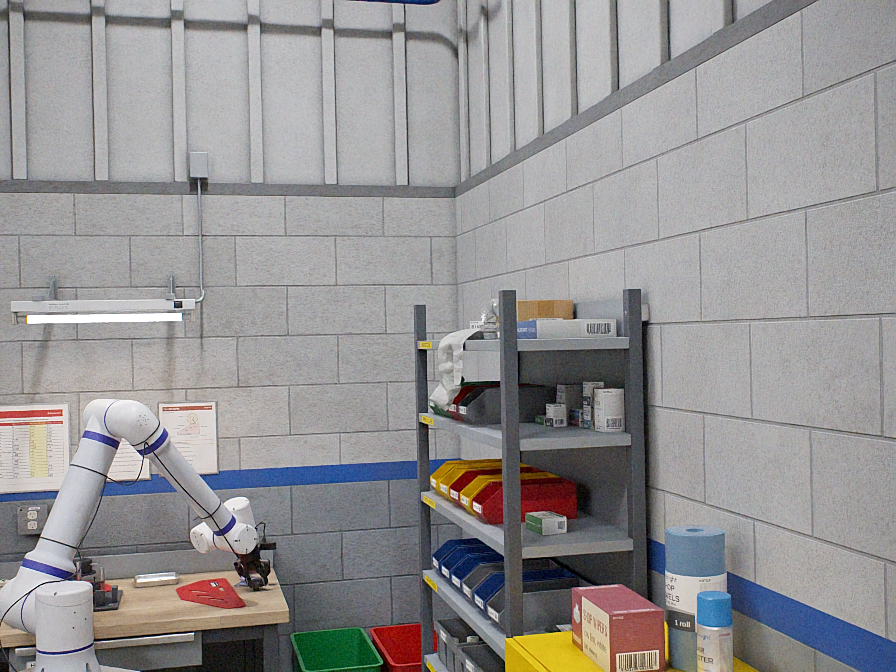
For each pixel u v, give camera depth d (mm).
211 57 4136
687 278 2345
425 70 4354
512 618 2454
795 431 1940
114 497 4012
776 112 1978
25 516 3882
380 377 4273
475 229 4052
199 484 3347
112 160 4042
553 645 2274
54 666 2903
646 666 2074
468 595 2928
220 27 4145
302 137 4226
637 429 2535
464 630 3390
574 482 2832
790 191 1938
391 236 4286
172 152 4098
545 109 3326
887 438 1684
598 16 2887
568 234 3068
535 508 2803
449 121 4380
